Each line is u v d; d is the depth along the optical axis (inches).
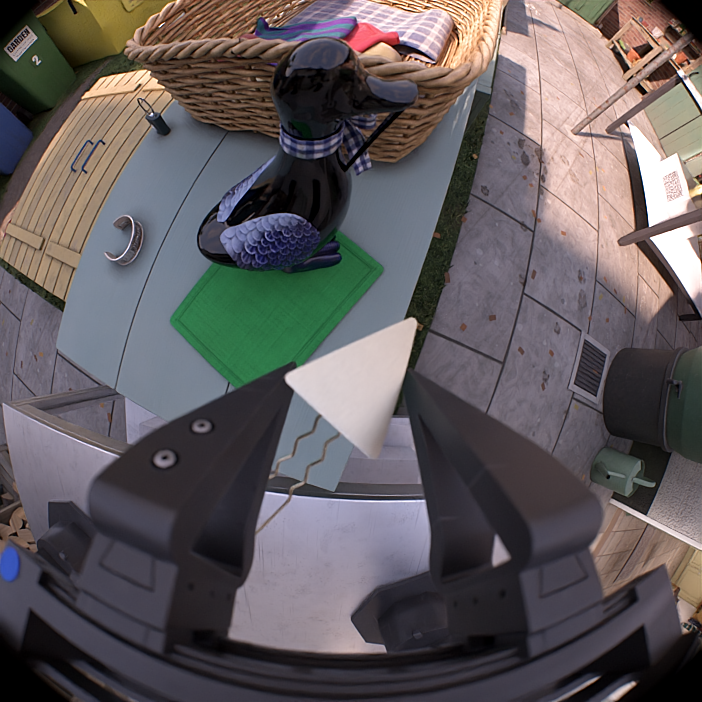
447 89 6.05
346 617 11.89
